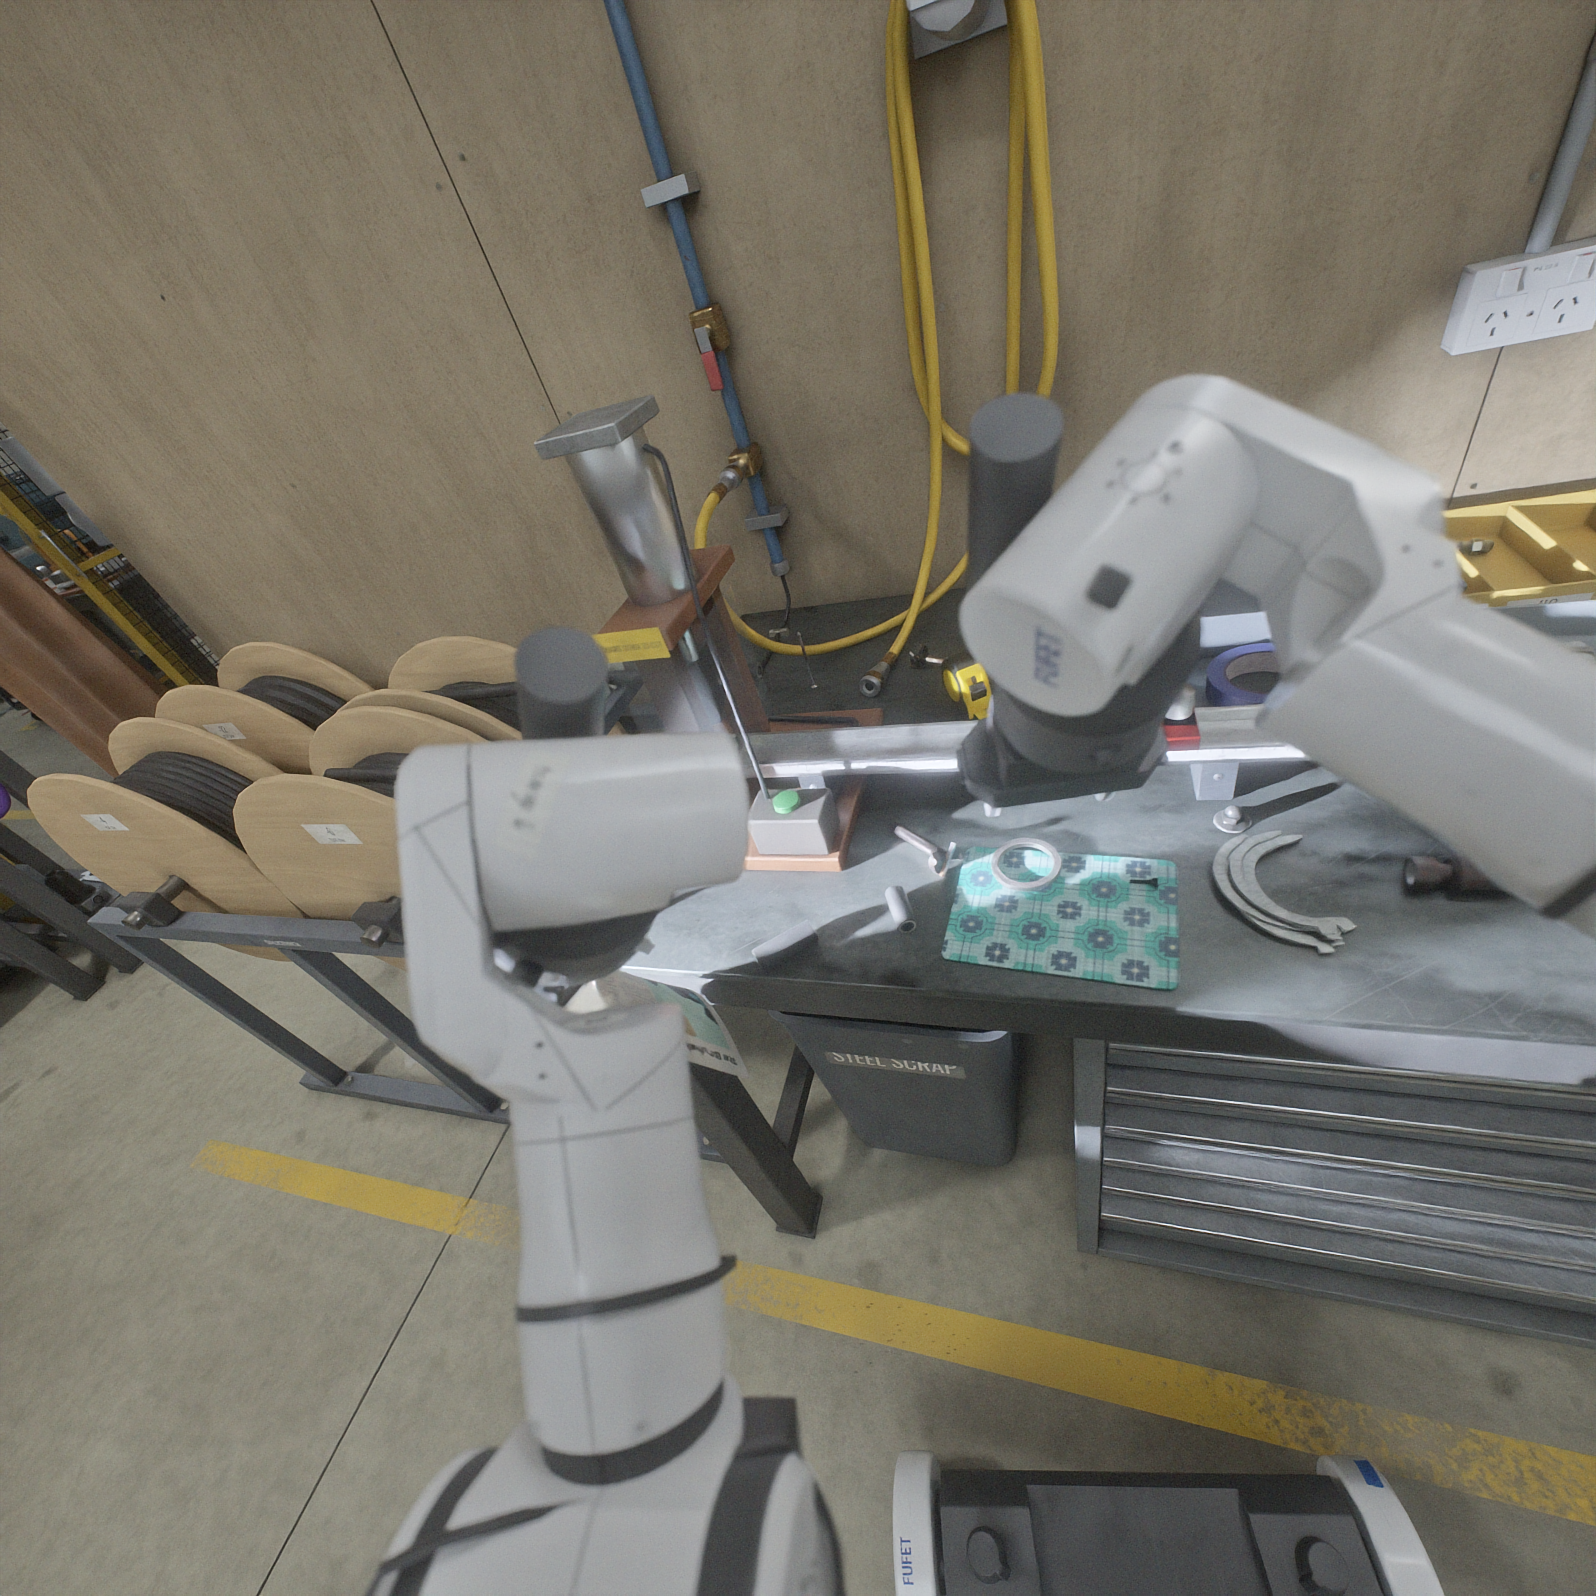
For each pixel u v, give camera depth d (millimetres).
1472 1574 851
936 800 766
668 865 265
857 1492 1039
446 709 1069
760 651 1122
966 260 841
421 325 1046
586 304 973
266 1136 1794
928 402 886
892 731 776
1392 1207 839
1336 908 559
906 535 1090
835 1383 1139
